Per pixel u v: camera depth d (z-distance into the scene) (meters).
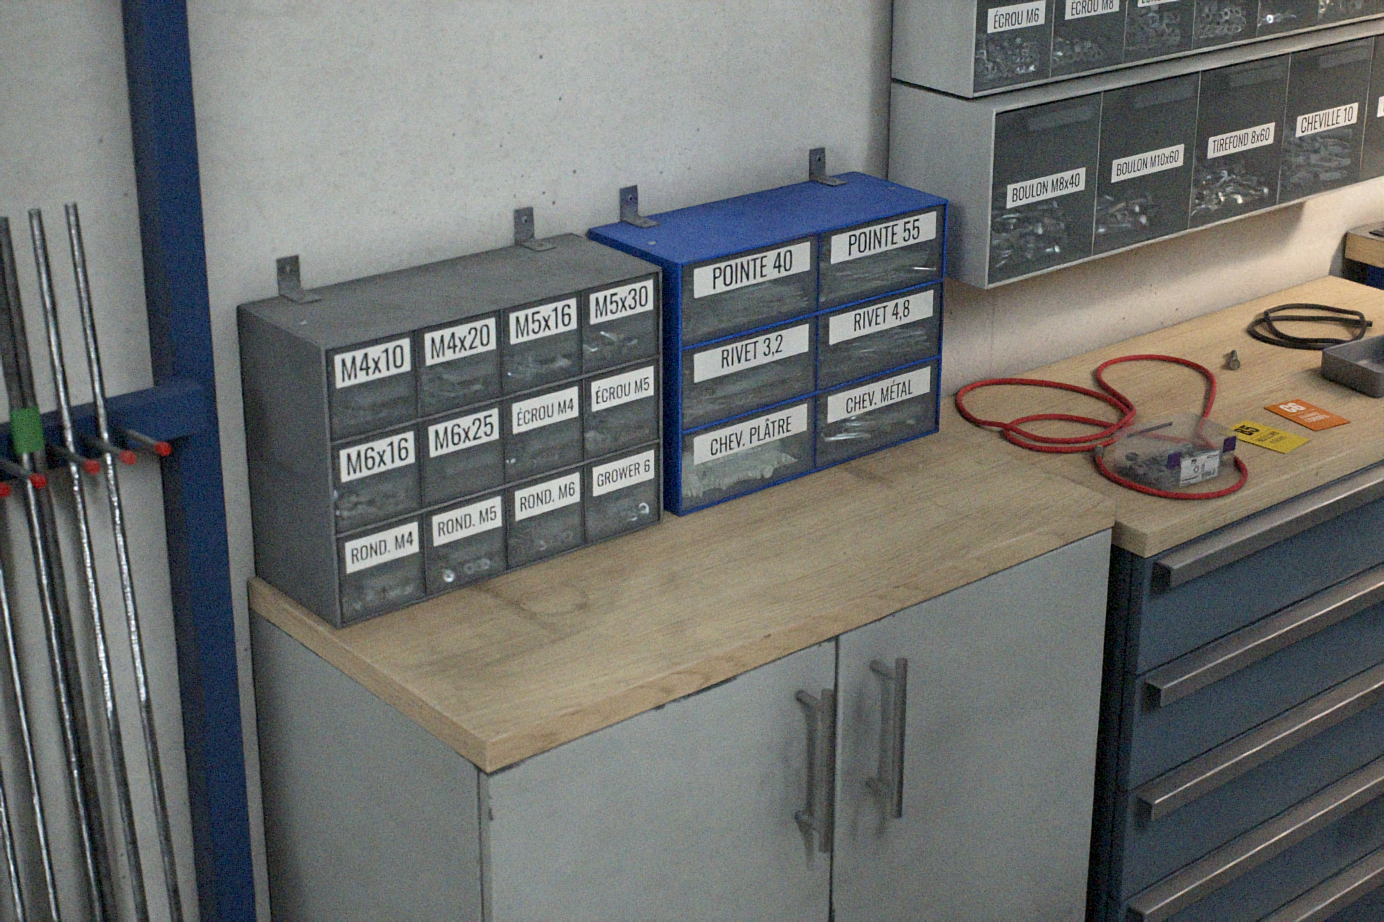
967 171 2.440
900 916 2.260
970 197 2.445
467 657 1.959
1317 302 3.085
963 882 2.318
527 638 1.996
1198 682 2.436
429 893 1.955
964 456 2.423
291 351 1.953
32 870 2.029
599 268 2.139
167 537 2.033
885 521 2.255
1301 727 2.611
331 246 2.070
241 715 2.139
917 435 2.466
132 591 1.871
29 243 1.870
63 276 1.898
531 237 2.221
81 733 1.848
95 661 2.017
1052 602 2.294
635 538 2.203
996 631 2.244
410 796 1.943
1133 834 2.476
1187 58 2.657
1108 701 2.437
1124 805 2.456
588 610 2.051
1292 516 2.480
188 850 2.139
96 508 1.977
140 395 1.879
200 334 1.951
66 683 1.834
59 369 1.800
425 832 1.936
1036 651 2.298
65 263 1.896
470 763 1.849
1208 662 2.450
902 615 2.137
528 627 2.016
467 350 2.016
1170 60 2.644
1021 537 2.229
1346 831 2.805
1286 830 2.658
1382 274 3.213
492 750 1.827
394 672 1.930
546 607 2.055
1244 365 2.836
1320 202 3.151
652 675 1.935
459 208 2.156
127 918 2.112
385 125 2.075
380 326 1.966
